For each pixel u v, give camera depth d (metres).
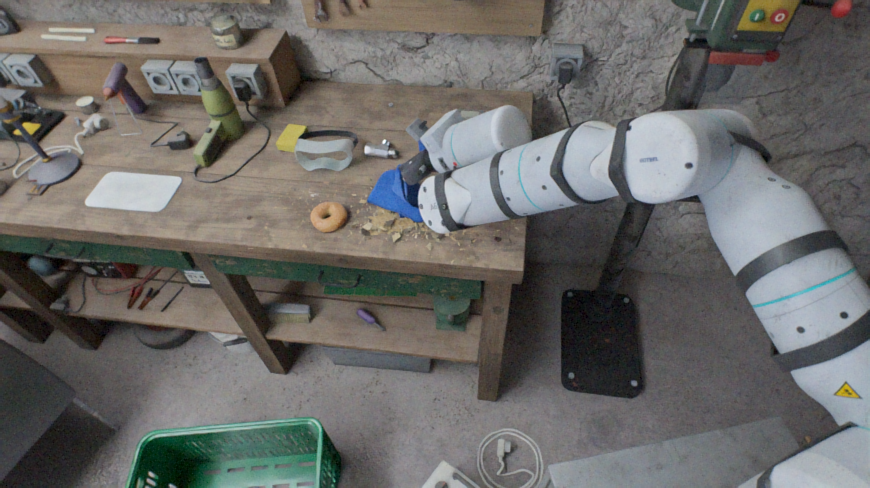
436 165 1.019
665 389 1.866
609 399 1.852
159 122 1.542
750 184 0.572
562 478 0.876
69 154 1.443
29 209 1.339
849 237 1.854
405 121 1.494
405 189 1.179
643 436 1.766
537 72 1.538
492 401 1.864
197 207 1.314
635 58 1.459
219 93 1.368
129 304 1.835
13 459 1.494
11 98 1.513
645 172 0.563
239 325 1.691
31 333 2.044
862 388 0.506
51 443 1.849
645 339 1.993
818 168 1.653
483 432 1.800
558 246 2.147
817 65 1.395
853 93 1.438
